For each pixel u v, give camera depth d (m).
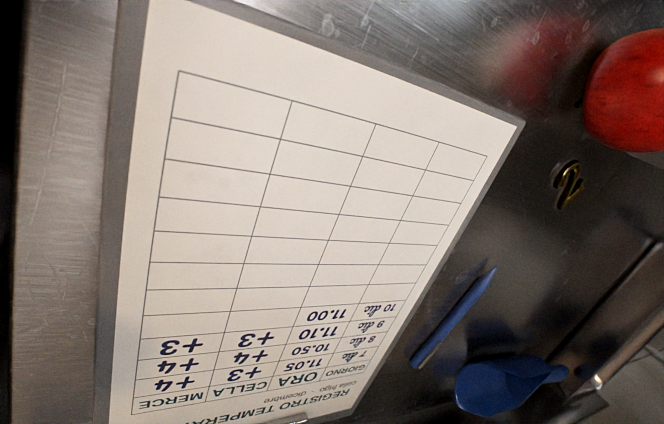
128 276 0.160
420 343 0.338
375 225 0.213
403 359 0.341
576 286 0.449
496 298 0.357
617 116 0.199
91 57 0.115
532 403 0.560
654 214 0.434
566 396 0.553
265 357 0.238
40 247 0.141
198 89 0.131
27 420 0.186
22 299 0.149
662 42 0.181
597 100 0.207
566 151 0.267
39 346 0.165
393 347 0.311
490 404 0.450
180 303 0.182
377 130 0.176
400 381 0.368
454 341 0.371
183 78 0.126
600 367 0.507
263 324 0.219
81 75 0.116
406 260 0.245
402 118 0.178
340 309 0.244
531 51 0.196
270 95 0.144
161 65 0.121
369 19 0.148
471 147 0.211
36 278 0.147
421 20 0.158
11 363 0.164
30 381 0.173
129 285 0.163
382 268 0.239
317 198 0.183
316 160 0.170
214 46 0.125
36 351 0.166
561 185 0.280
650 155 0.263
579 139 0.266
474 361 0.433
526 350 0.507
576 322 0.545
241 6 0.122
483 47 0.181
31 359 0.167
